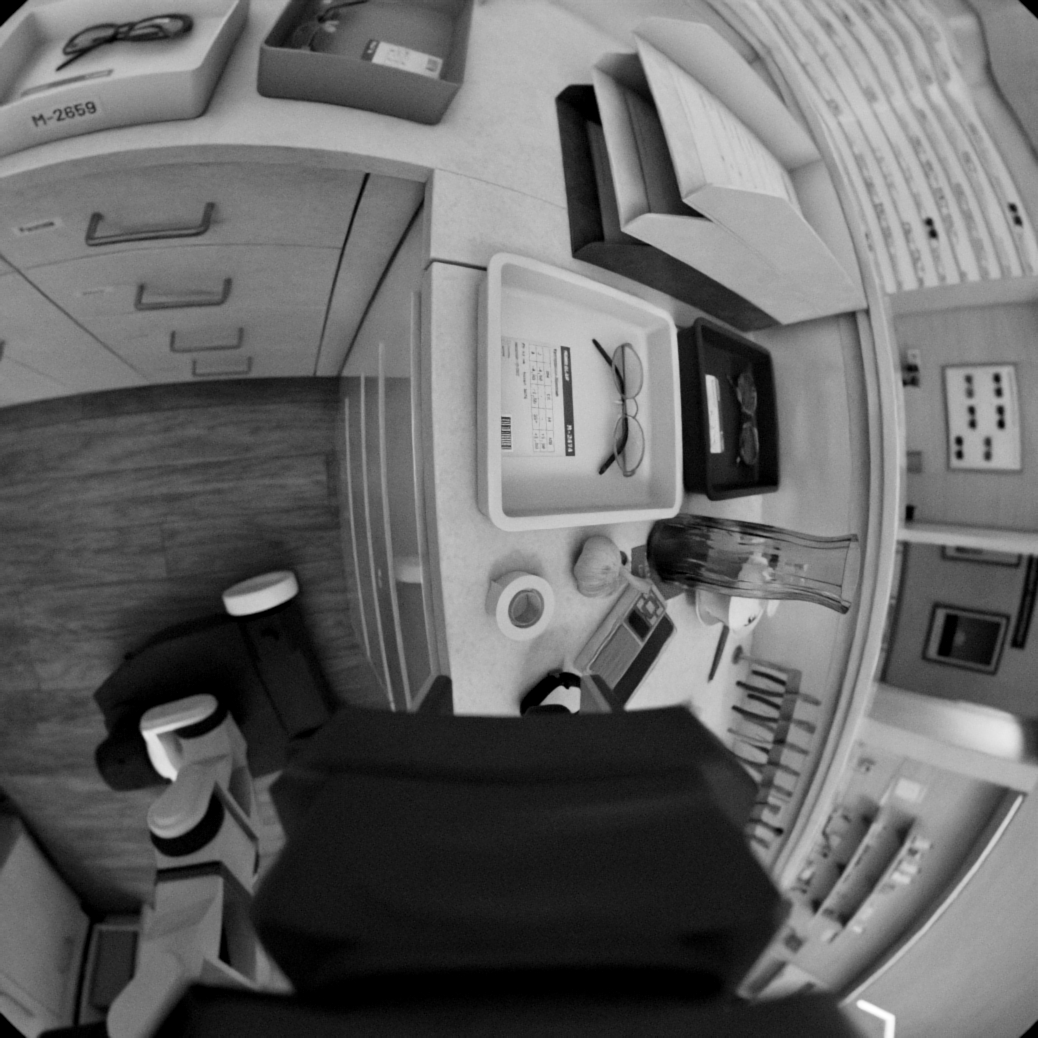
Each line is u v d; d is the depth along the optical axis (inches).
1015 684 56.13
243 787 22.21
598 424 14.09
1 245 4.42
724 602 16.02
